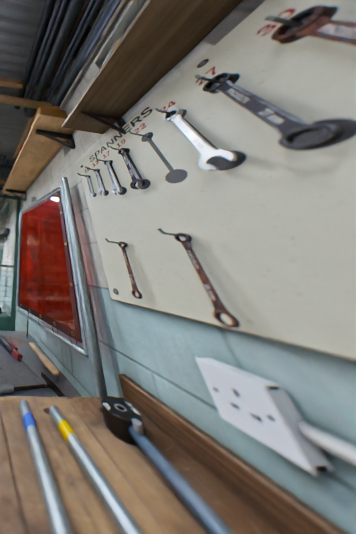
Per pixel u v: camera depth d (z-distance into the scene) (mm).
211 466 279
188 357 348
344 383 208
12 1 1152
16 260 1690
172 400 357
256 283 274
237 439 272
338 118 237
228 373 273
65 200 841
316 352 228
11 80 1551
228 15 405
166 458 294
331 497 202
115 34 883
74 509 222
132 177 520
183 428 319
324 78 254
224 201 330
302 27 268
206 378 295
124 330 489
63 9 1073
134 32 446
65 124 743
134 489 249
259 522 224
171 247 401
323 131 246
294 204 256
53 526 198
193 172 390
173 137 451
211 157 340
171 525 215
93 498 234
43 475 242
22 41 1364
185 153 415
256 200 292
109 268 563
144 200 493
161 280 407
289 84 284
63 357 722
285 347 249
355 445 196
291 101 279
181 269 374
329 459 207
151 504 233
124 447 307
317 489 210
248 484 244
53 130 1074
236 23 387
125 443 315
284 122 261
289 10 301
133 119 598
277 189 274
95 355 489
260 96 313
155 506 231
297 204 254
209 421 304
